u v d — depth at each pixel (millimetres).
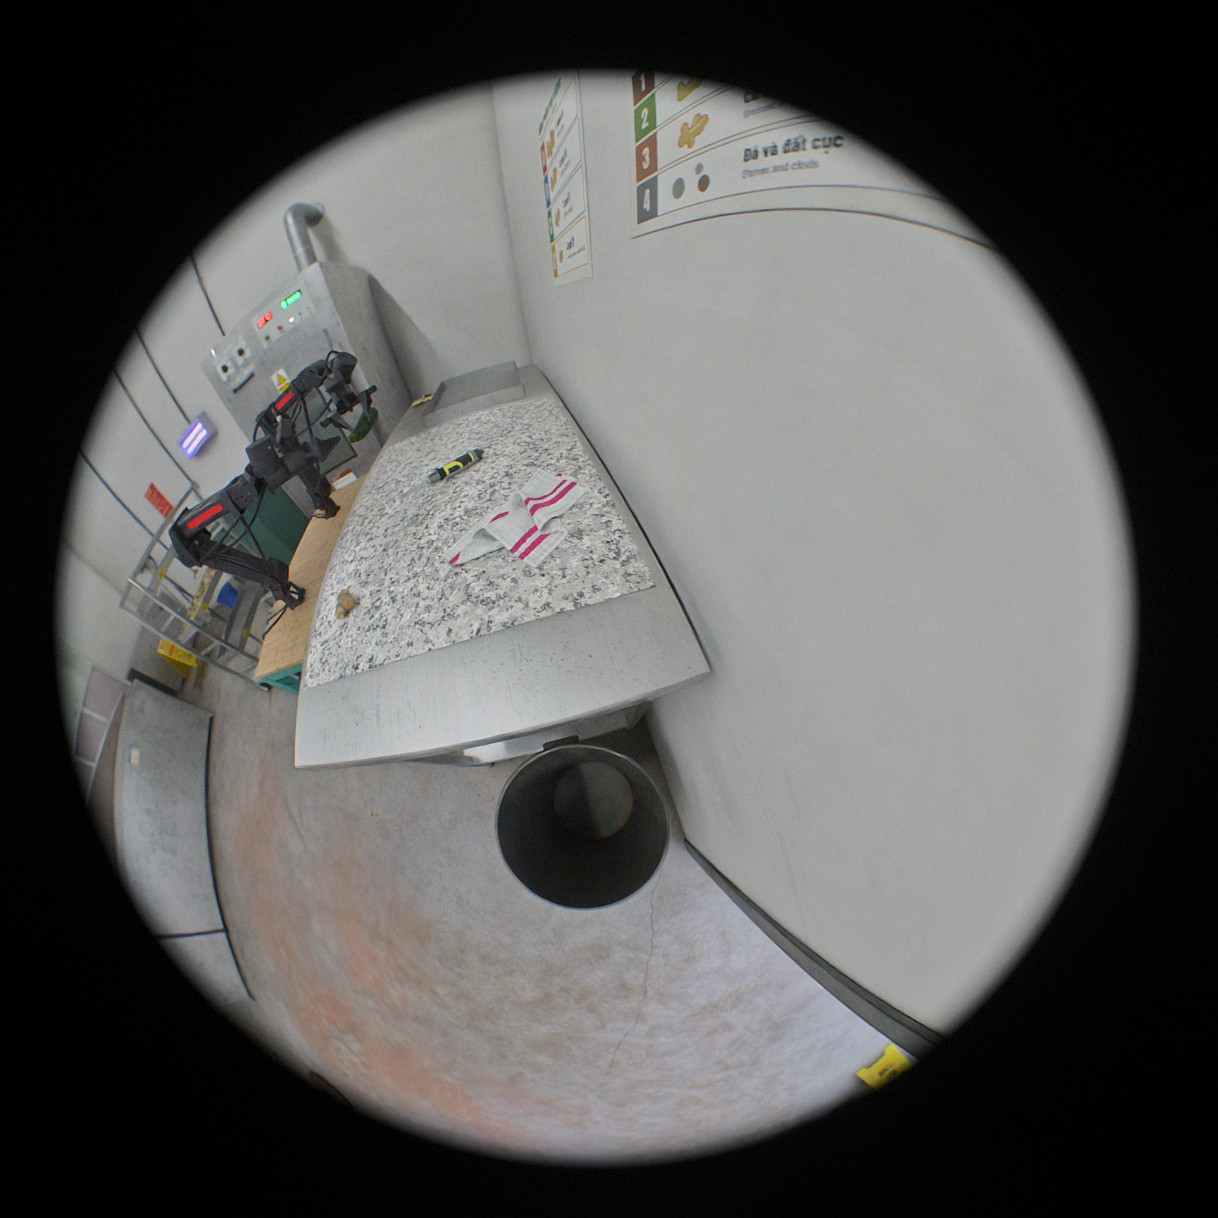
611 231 169
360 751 293
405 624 387
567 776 1008
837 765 171
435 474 552
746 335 134
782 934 218
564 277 383
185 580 1138
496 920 703
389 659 359
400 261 600
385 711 322
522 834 626
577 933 684
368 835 838
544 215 276
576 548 438
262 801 799
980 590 55
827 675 179
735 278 105
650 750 1047
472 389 970
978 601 57
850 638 151
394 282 706
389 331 976
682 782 737
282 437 282
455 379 1043
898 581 105
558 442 615
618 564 419
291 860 665
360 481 806
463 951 605
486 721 317
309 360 564
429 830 885
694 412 246
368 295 652
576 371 601
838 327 71
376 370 923
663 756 925
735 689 341
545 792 874
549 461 571
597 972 582
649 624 370
